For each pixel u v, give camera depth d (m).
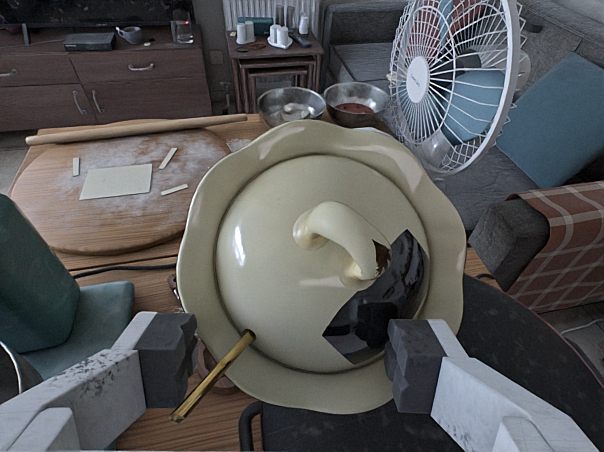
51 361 0.436
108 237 0.594
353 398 0.102
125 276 0.564
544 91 1.350
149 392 0.087
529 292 1.158
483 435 0.077
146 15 1.932
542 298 1.206
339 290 0.095
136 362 0.082
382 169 0.123
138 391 0.084
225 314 0.108
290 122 0.116
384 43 2.254
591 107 1.213
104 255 0.591
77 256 0.587
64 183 0.682
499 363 0.388
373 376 0.106
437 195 0.119
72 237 0.591
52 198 0.653
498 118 0.606
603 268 1.137
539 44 1.528
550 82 1.342
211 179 0.110
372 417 0.347
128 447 0.408
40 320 0.402
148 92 2.024
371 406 0.101
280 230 0.098
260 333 0.101
